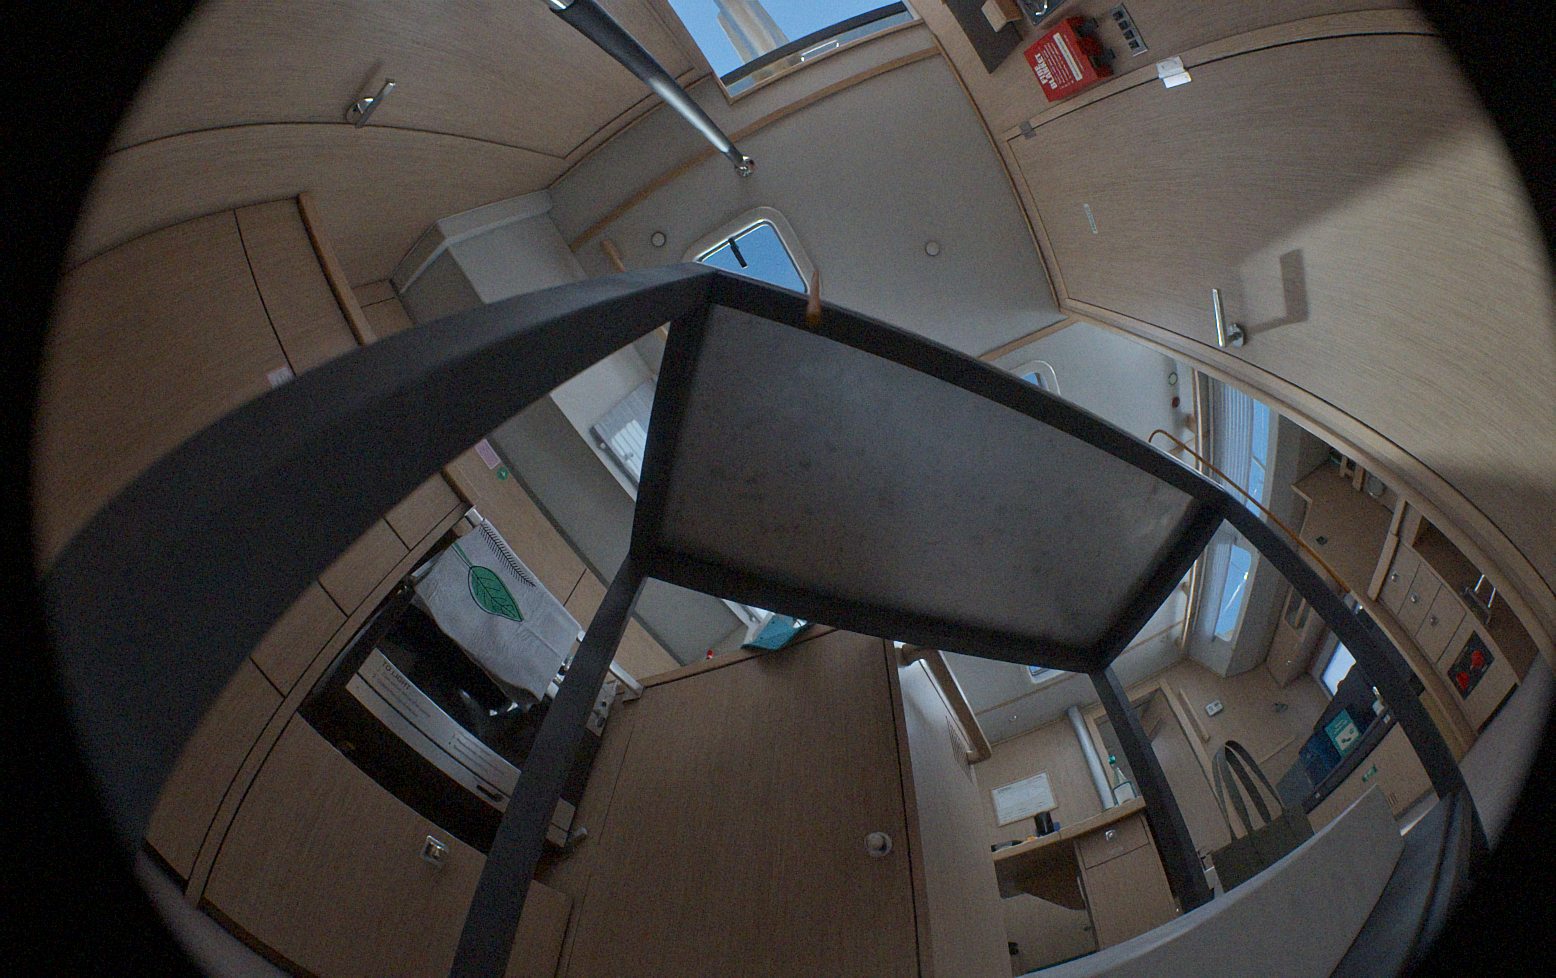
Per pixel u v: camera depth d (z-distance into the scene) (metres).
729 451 0.629
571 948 0.447
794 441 0.619
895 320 1.622
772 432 0.614
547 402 1.377
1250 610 1.914
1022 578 0.729
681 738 0.803
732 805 0.626
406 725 0.495
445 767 0.520
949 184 1.369
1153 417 1.751
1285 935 0.060
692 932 0.445
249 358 0.349
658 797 0.695
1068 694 2.726
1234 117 0.365
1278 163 0.338
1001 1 0.639
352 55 0.259
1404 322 0.229
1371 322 0.298
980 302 1.572
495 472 1.338
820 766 0.627
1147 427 1.776
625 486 1.540
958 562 0.713
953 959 0.359
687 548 0.711
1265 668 2.083
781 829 0.557
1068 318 1.569
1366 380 0.348
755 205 1.431
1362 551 0.973
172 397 0.200
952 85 1.181
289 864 0.171
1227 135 0.406
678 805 0.664
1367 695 0.993
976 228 1.440
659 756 0.784
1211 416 1.693
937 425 0.603
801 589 0.745
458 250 1.121
